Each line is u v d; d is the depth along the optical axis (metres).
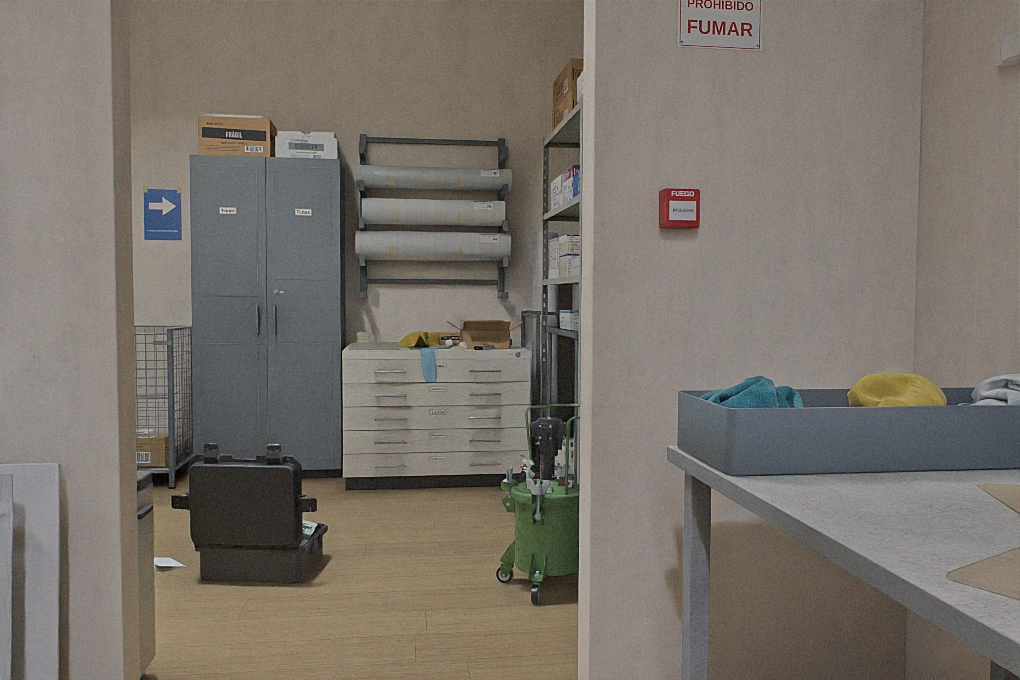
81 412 1.759
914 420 1.344
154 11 4.730
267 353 4.542
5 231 1.720
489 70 5.013
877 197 1.988
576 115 3.792
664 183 1.913
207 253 4.451
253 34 4.812
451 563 3.172
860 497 1.176
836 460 1.328
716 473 1.334
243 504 2.880
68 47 1.720
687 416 1.489
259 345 4.516
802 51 1.944
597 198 1.893
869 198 1.986
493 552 3.312
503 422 4.403
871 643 2.045
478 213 4.835
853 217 1.982
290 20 4.836
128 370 1.837
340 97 4.898
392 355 4.303
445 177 4.807
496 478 4.464
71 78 1.723
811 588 2.015
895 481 1.280
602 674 1.951
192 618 2.618
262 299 4.507
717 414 1.347
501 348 4.505
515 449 4.419
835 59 1.956
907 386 1.428
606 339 1.912
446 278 5.039
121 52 1.794
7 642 1.593
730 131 1.929
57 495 1.697
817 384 1.991
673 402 1.942
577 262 3.673
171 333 4.326
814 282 1.977
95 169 1.739
